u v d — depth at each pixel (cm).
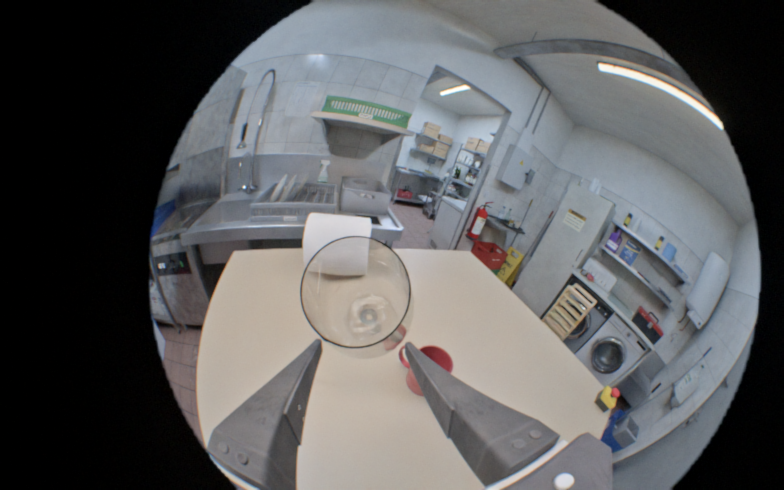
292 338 32.4
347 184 124.8
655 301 140.4
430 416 32.3
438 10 42.3
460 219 229.5
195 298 34.9
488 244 266.4
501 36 73.3
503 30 62.8
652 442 42.0
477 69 105.8
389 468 20.0
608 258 194.5
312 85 59.7
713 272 54.4
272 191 79.5
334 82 68.1
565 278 206.5
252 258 41.8
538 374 51.5
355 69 68.3
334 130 95.5
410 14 40.6
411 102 109.6
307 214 75.1
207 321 17.0
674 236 115.2
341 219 49.8
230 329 22.1
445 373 9.4
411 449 24.9
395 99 102.2
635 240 155.6
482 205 205.0
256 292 34.6
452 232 253.0
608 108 107.8
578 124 190.9
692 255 93.9
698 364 48.7
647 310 148.9
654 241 140.2
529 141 183.0
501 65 107.7
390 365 39.4
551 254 220.7
